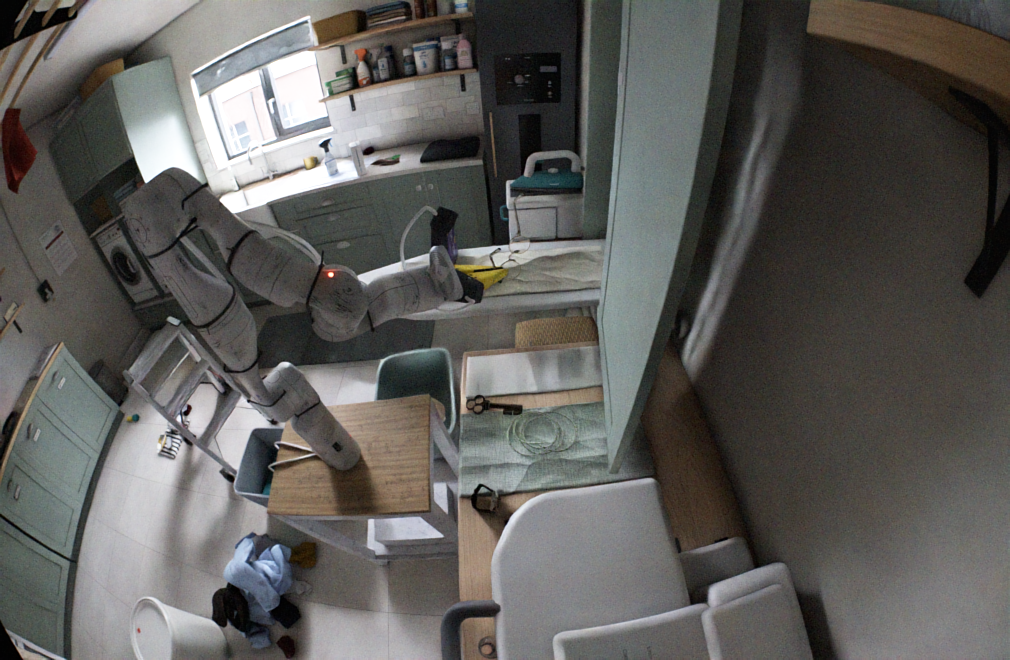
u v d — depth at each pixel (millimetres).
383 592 1109
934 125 167
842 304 355
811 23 119
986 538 120
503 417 773
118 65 691
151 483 1207
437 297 546
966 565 132
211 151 1797
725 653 285
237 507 1261
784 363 485
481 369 868
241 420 1634
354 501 699
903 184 231
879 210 273
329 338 431
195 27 1033
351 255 2177
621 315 599
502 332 2149
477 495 645
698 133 225
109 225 1446
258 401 505
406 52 1629
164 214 249
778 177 439
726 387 671
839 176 321
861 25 88
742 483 606
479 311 958
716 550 494
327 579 1109
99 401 1223
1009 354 130
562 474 677
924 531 202
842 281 351
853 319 339
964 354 183
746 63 427
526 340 1352
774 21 326
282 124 1988
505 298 984
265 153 1958
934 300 218
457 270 614
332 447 684
